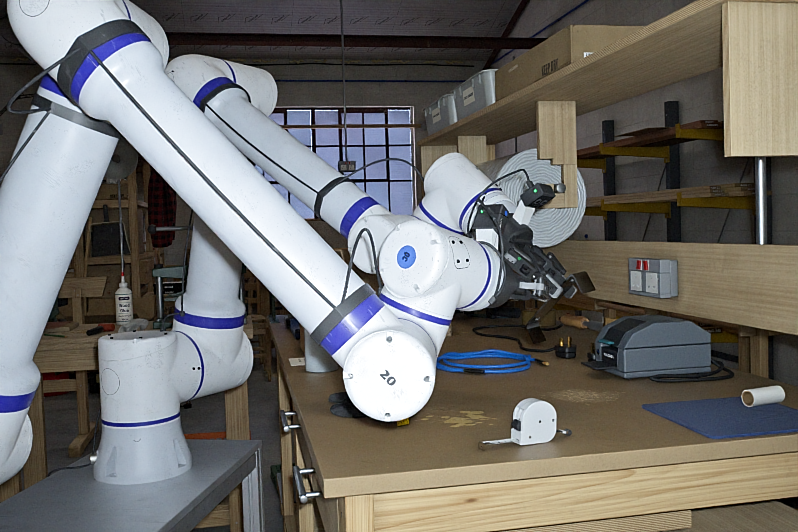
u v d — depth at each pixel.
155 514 1.388
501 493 1.099
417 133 10.184
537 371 1.672
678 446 1.089
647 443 1.106
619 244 2.039
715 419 1.209
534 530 1.205
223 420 5.123
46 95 1.020
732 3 1.117
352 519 1.033
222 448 1.803
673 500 1.152
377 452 1.106
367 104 10.046
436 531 1.083
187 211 9.660
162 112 0.883
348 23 9.182
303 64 9.872
